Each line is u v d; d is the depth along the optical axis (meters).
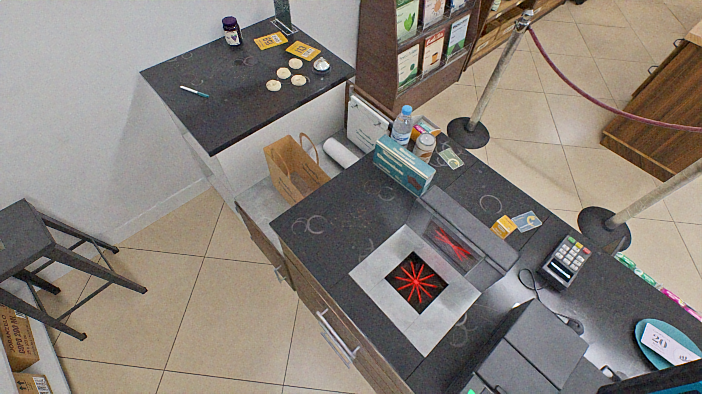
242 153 1.301
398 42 2.065
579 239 1.035
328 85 1.390
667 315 0.915
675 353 0.847
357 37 2.214
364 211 1.064
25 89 1.176
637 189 2.288
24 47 1.100
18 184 1.366
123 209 1.822
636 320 0.905
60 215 1.587
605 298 0.935
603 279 0.966
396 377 0.880
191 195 2.102
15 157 1.294
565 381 0.708
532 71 2.964
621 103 2.771
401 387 0.909
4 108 1.170
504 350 0.738
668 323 0.903
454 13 2.292
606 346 0.866
